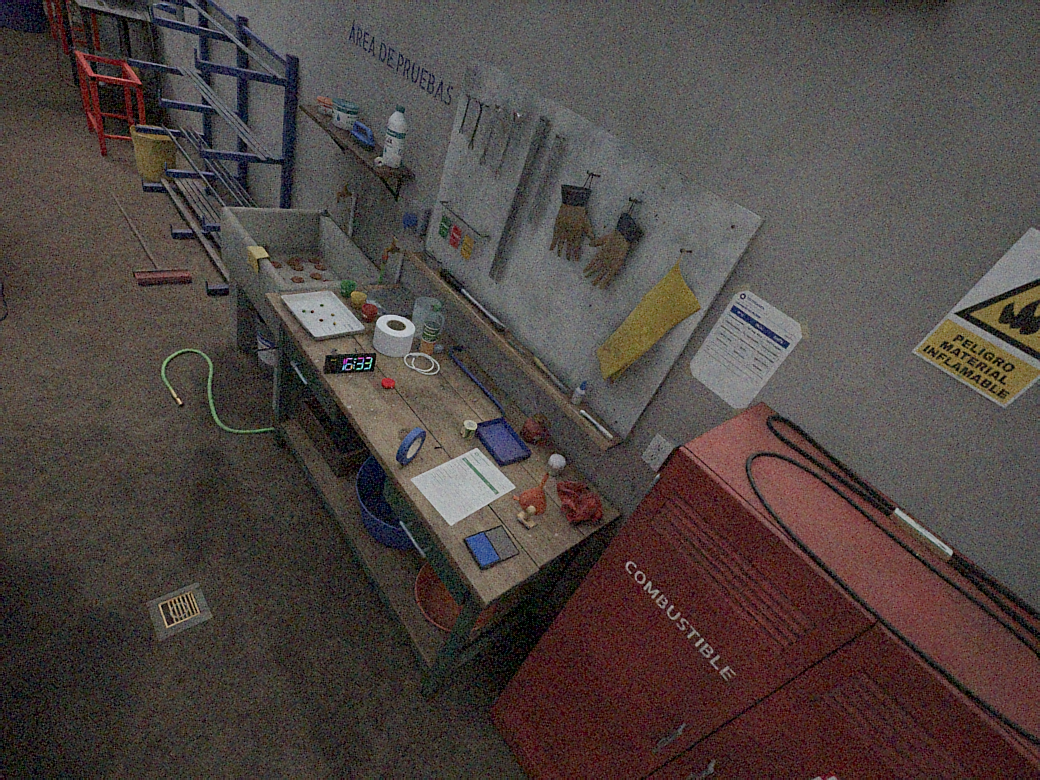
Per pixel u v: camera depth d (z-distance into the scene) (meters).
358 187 2.681
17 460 2.127
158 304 3.127
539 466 1.875
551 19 1.621
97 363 2.639
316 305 2.164
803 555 0.947
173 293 3.251
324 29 2.587
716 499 1.041
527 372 1.864
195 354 2.916
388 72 2.285
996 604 1.031
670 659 1.221
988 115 0.975
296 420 2.537
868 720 0.923
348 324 2.138
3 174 3.604
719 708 1.148
